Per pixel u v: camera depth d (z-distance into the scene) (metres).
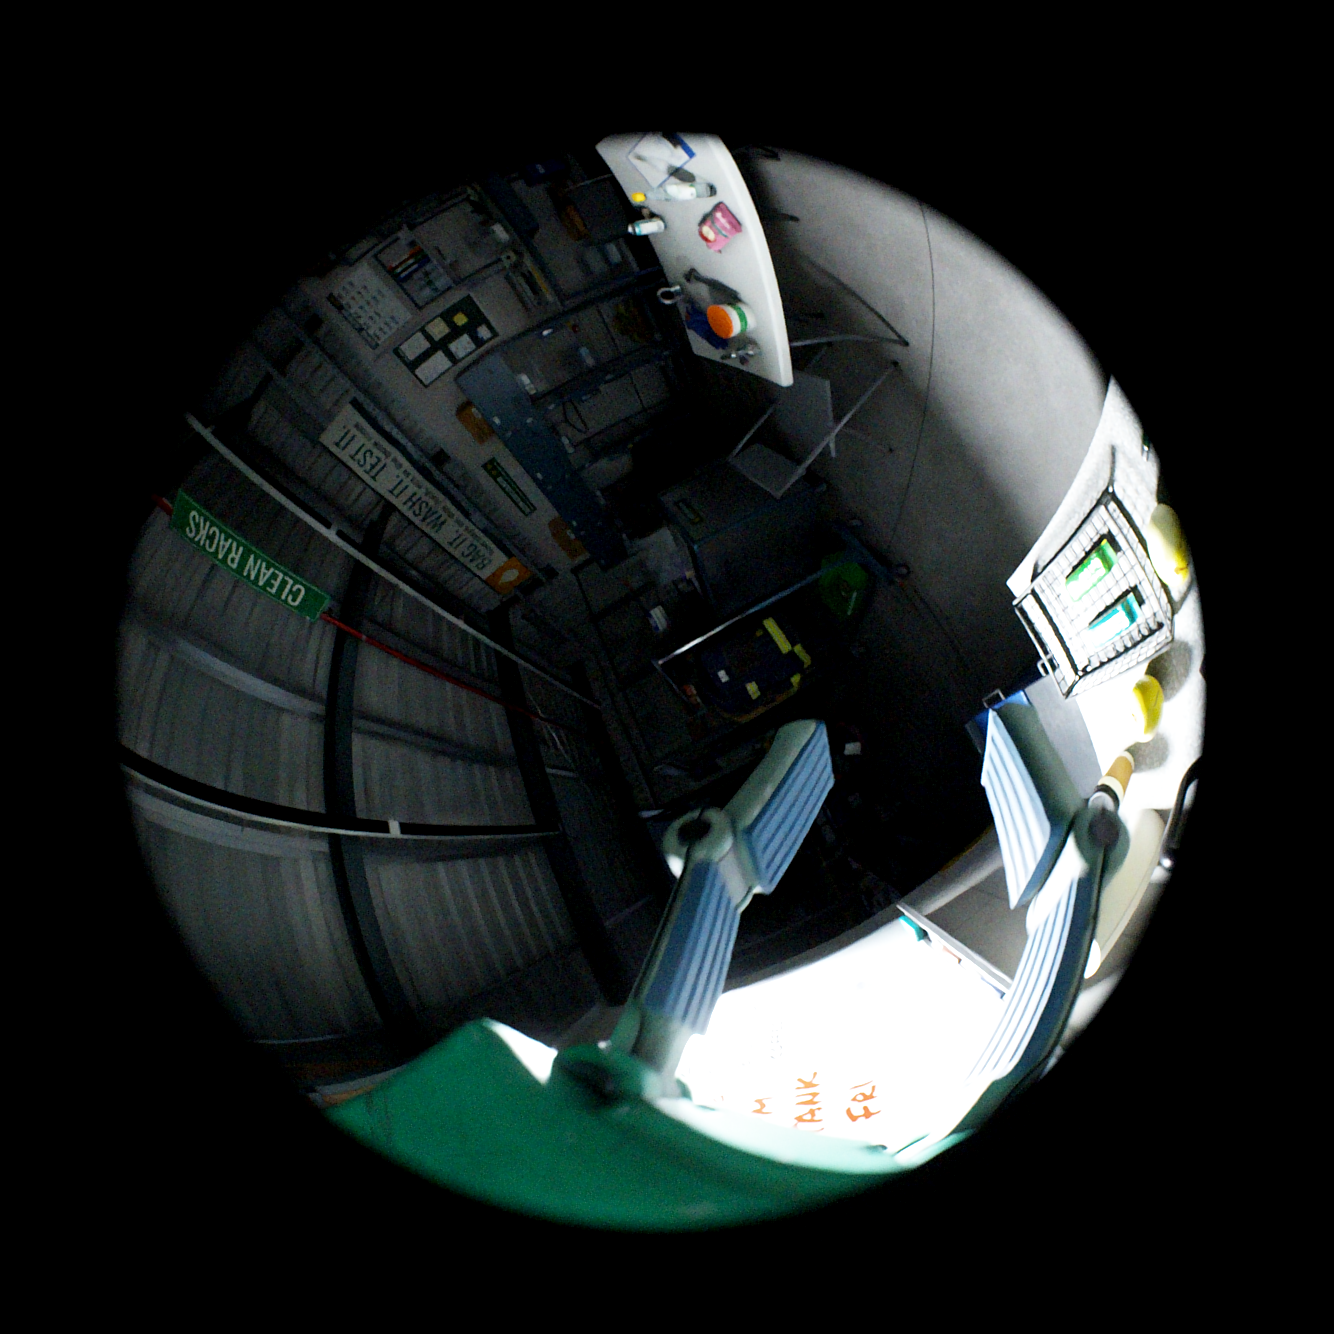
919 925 0.506
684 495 2.079
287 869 0.895
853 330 0.749
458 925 1.881
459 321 1.334
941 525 1.143
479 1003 1.488
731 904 0.059
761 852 0.062
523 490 3.247
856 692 3.336
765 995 0.654
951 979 0.291
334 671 1.747
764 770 0.076
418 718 2.693
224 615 0.878
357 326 0.773
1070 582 0.181
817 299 0.726
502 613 4.525
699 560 2.032
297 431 1.199
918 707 2.168
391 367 1.366
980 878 0.535
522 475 3.083
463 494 2.829
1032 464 0.455
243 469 0.598
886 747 3.101
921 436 0.913
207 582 0.679
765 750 4.807
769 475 1.263
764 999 0.634
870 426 1.167
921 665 1.915
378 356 1.177
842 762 3.468
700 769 4.822
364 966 0.894
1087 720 0.207
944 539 1.174
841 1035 0.341
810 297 0.743
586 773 5.152
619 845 5.182
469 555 3.602
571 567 4.553
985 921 0.371
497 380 1.730
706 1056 0.451
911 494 1.223
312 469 1.684
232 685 0.897
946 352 0.460
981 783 1.551
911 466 1.099
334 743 1.494
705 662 2.357
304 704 1.477
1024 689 0.554
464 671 3.483
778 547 2.209
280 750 1.206
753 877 0.066
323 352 0.717
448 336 1.415
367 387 1.428
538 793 3.503
